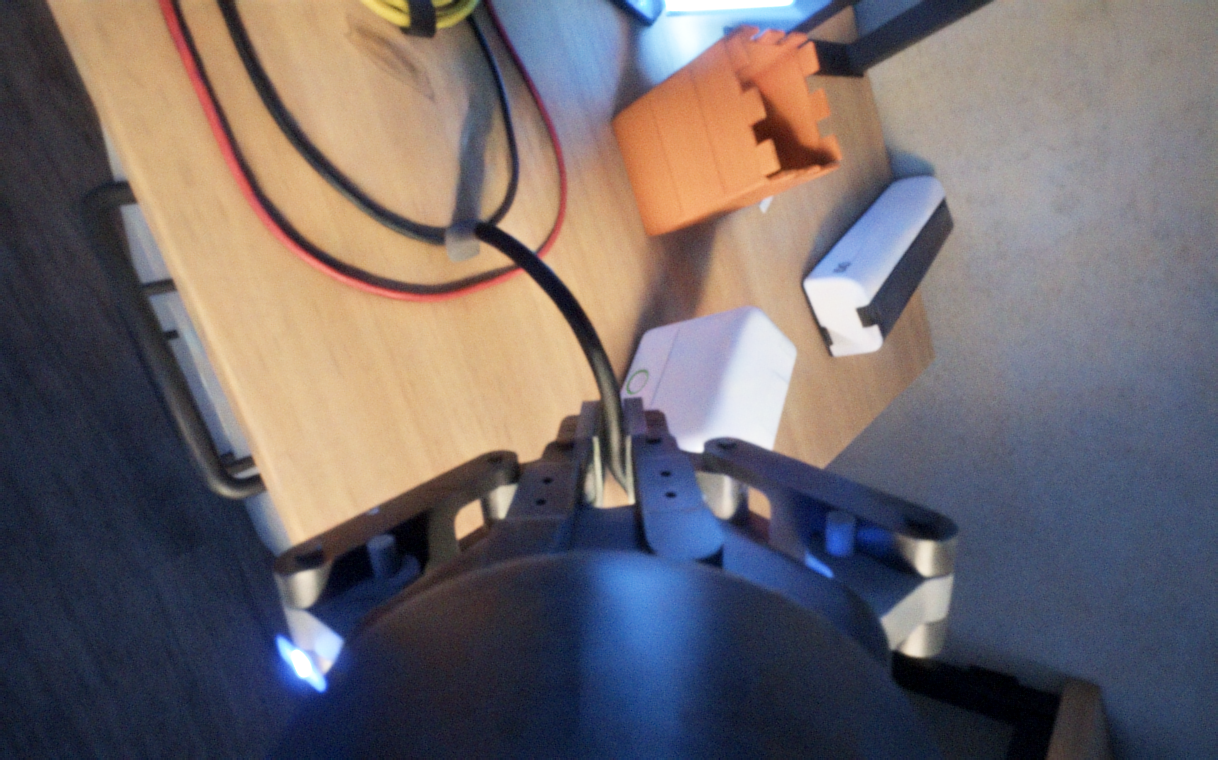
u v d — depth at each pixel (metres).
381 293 0.210
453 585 0.051
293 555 0.098
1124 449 0.510
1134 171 0.444
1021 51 0.468
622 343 0.294
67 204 0.736
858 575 0.094
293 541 0.203
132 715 0.729
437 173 0.234
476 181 0.246
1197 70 0.403
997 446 0.588
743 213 0.379
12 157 0.706
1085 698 0.585
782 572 0.087
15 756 0.659
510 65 0.264
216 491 0.238
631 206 0.308
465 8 0.237
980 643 0.679
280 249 0.192
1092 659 0.592
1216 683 0.521
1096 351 0.501
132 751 0.725
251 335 0.184
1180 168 0.425
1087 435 0.527
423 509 0.114
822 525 0.106
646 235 0.314
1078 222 0.479
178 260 0.174
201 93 0.179
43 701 0.678
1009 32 0.470
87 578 0.714
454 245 0.204
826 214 0.458
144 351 0.227
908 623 0.091
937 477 0.647
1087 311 0.496
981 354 0.569
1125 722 0.590
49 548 0.694
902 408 0.649
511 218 0.256
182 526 0.781
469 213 0.242
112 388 0.747
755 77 0.303
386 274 0.215
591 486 0.142
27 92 0.721
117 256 0.223
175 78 0.177
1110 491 0.529
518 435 0.247
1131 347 0.482
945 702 0.691
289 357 0.191
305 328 0.195
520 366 0.251
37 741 0.672
